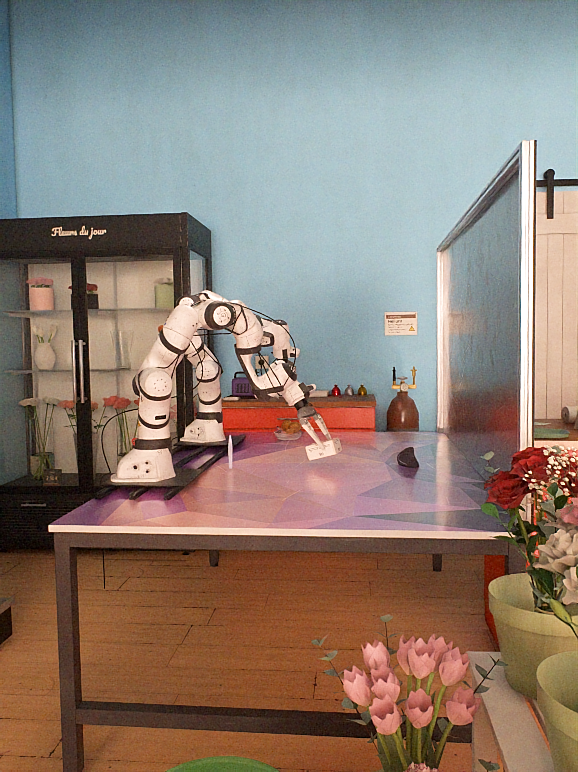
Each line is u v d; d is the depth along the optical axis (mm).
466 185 4229
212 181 4382
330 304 4360
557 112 4149
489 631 2841
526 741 1042
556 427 2609
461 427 2887
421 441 3250
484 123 4195
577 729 820
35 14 4424
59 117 4453
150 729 2157
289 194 4340
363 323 4347
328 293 4357
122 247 3818
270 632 2864
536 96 4154
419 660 1053
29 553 4003
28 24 4432
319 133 4296
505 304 1982
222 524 1819
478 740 1278
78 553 3989
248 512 1943
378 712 1032
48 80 4444
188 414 3844
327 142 4295
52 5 4409
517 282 1827
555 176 4174
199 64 4341
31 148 4485
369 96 4251
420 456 2833
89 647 2748
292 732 1815
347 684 1077
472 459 2604
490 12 4149
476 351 2492
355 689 1074
